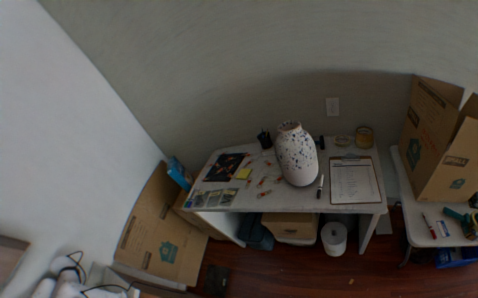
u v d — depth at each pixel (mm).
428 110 493
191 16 224
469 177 542
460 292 1123
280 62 545
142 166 790
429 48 398
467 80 468
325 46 478
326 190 747
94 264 389
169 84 495
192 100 645
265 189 780
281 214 1012
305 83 655
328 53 510
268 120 855
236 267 1391
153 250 905
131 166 682
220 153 992
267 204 735
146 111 587
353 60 534
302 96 723
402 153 851
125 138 565
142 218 817
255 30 376
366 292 1230
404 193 761
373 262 1341
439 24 279
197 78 529
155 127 732
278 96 717
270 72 589
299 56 523
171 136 849
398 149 910
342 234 1159
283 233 1161
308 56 525
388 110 756
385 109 754
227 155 959
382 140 947
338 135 912
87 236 362
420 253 1142
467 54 349
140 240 789
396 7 267
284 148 556
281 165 630
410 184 783
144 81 401
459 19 225
